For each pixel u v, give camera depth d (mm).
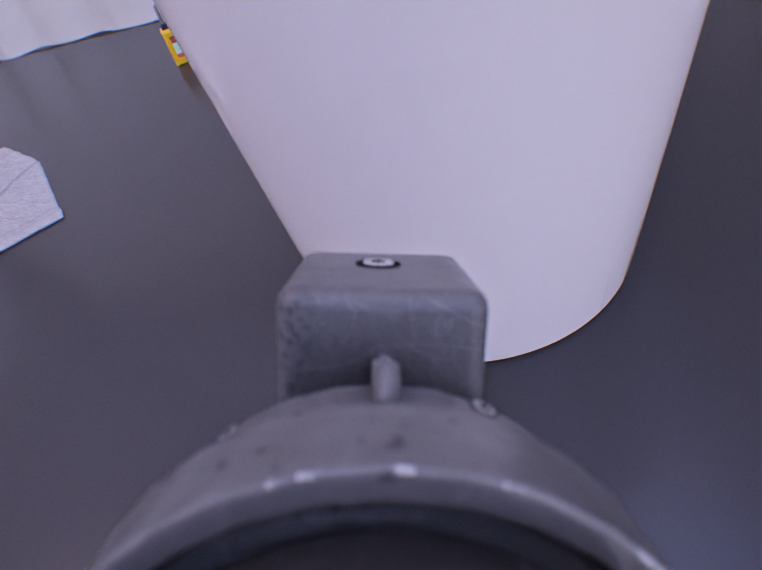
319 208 232
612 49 170
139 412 331
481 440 50
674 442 253
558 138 189
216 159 519
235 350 349
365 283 82
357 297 78
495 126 180
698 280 312
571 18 156
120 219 483
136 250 446
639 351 289
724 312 294
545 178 202
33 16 857
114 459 311
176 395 334
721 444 248
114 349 372
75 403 346
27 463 322
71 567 272
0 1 839
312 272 89
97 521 286
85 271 441
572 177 207
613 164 213
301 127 194
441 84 167
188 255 427
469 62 161
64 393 354
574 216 225
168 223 463
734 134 391
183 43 206
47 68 815
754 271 308
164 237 450
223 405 321
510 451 50
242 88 195
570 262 249
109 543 51
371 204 214
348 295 78
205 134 559
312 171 212
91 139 609
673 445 252
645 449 253
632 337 295
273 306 369
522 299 259
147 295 404
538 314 273
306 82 176
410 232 222
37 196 540
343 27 156
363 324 78
